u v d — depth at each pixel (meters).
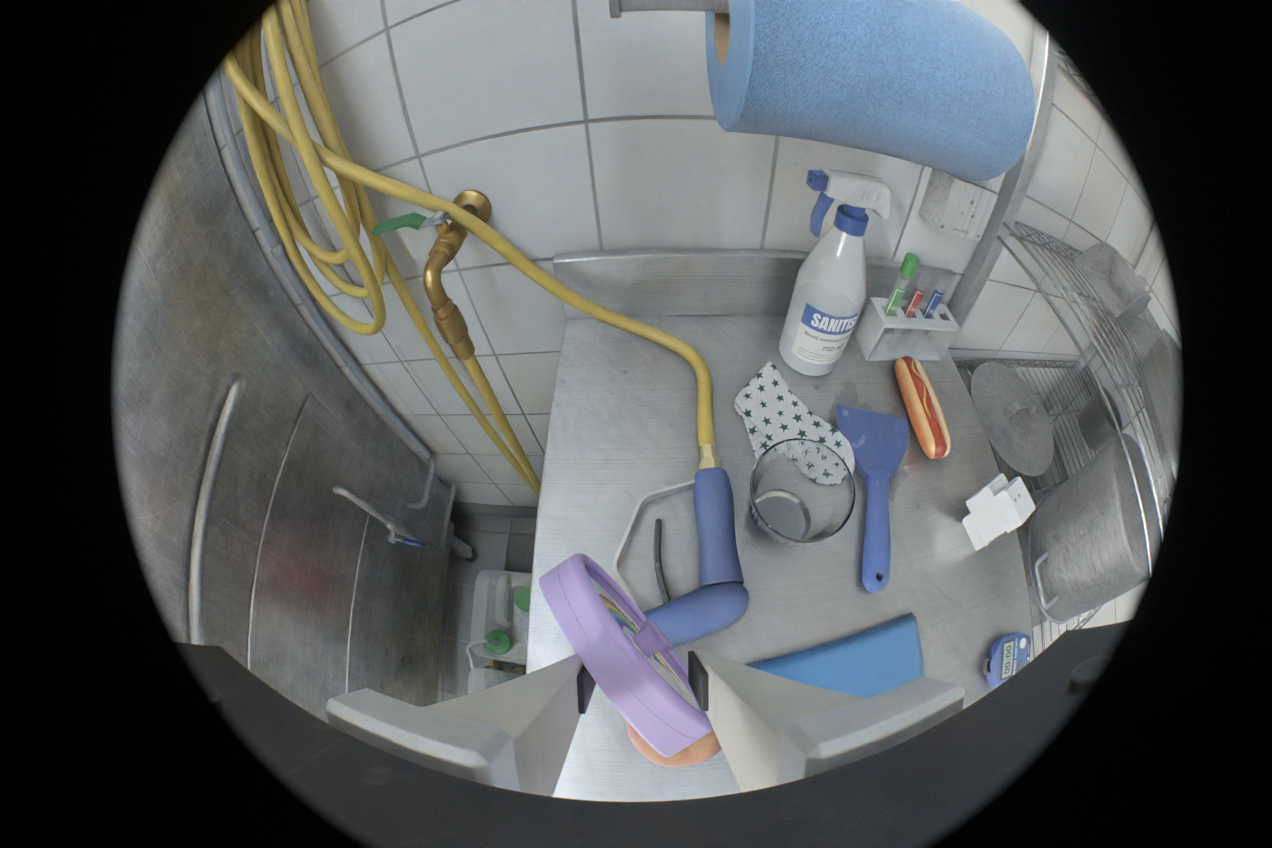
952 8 0.081
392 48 0.225
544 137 0.348
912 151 0.172
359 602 0.570
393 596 0.693
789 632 0.296
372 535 0.669
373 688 0.509
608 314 0.488
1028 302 0.481
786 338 0.458
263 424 0.401
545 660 0.289
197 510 0.220
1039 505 0.399
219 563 0.249
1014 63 0.084
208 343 0.277
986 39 0.083
